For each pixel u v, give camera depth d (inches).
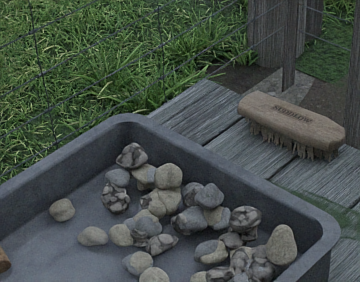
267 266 36.27
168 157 42.90
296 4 74.21
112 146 43.96
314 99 77.62
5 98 78.13
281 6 79.02
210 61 84.92
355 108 63.49
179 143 41.93
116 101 78.57
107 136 43.30
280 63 83.04
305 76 80.96
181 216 38.82
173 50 82.33
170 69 82.34
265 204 38.96
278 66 83.23
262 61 83.34
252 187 39.09
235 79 82.00
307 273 35.48
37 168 40.78
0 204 39.29
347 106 63.98
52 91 79.75
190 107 50.24
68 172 42.11
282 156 46.02
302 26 81.94
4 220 39.95
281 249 36.14
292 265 34.82
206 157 40.91
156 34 81.90
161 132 42.75
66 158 41.55
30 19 90.51
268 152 46.36
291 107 46.71
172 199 40.22
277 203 38.27
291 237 36.45
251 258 36.89
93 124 74.52
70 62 83.55
